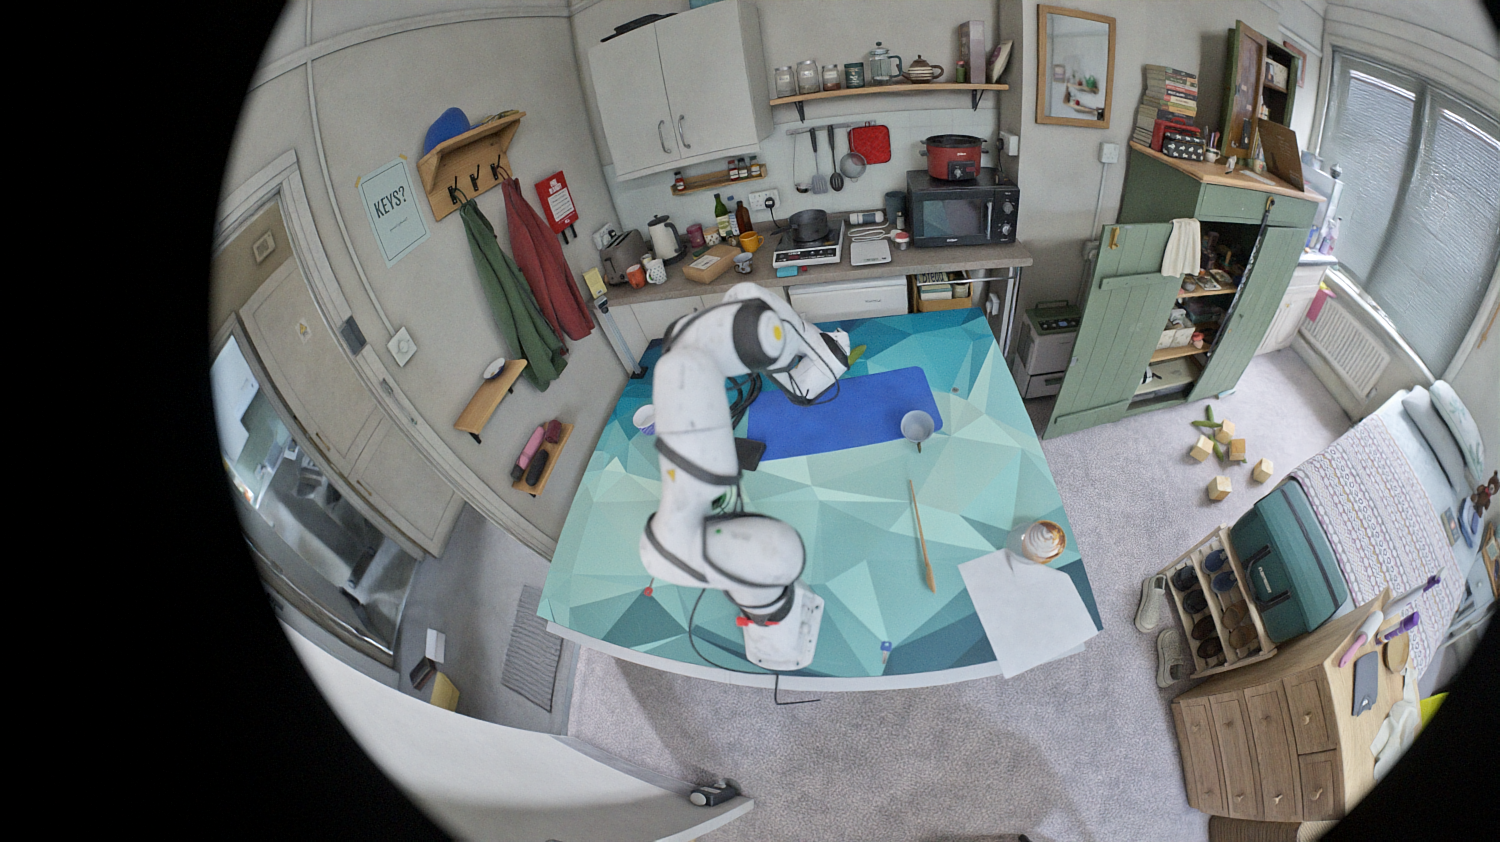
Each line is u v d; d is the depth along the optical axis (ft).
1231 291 4.498
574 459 4.193
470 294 2.677
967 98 5.147
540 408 3.711
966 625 1.981
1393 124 2.223
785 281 4.889
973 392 3.686
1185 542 3.941
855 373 4.024
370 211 1.181
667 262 5.506
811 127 5.235
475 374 2.682
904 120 5.310
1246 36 2.710
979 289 7.244
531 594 3.424
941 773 2.164
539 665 2.505
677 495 1.377
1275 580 1.782
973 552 2.415
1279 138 3.239
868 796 1.948
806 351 2.959
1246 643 1.898
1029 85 4.217
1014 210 4.855
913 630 1.989
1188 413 5.802
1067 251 5.740
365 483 1.890
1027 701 2.781
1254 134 3.664
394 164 1.380
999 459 3.044
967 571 2.300
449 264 2.346
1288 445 4.575
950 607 2.099
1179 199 3.823
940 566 2.355
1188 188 3.613
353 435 1.886
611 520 2.596
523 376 3.481
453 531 3.803
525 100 3.186
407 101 1.316
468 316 2.640
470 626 2.442
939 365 4.031
